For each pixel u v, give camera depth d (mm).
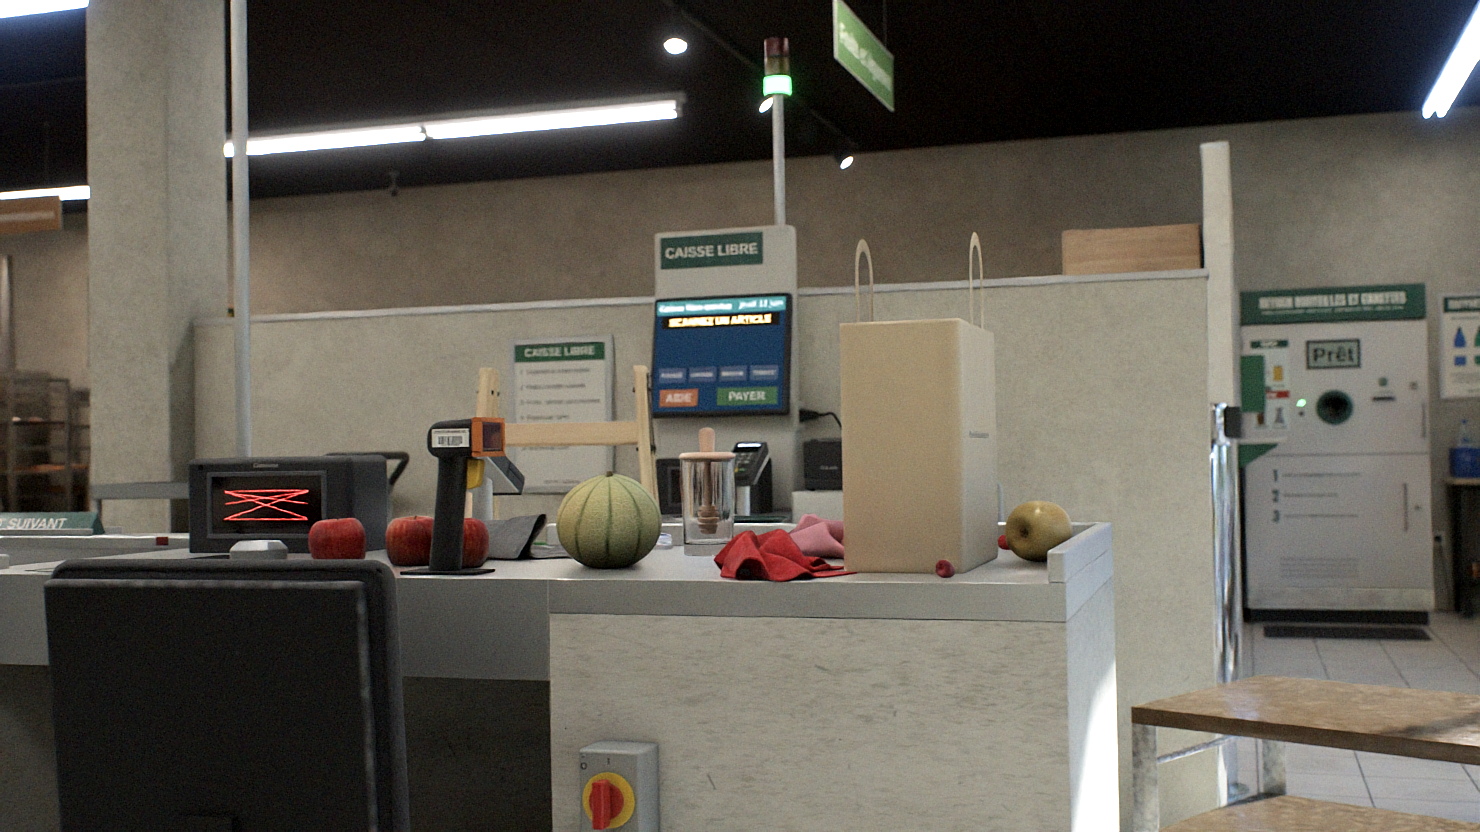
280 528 2441
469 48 7501
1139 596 4042
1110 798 2120
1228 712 3270
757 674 1765
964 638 1694
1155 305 4040
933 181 10193
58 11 6768
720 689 1779
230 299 11826
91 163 4921
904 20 7145
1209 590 3989
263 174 10725
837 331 4298
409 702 2316
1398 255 9328
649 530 1986
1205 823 3478
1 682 2172
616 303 4492
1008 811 1677
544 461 4555
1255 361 8171
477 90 8367
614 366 4498
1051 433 4116
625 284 10844
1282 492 8679
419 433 4688
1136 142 9802
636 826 1741
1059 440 4110
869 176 10324
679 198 10730
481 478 1950
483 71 7955
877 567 1845
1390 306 8521
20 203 9035
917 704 1709
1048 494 4117
